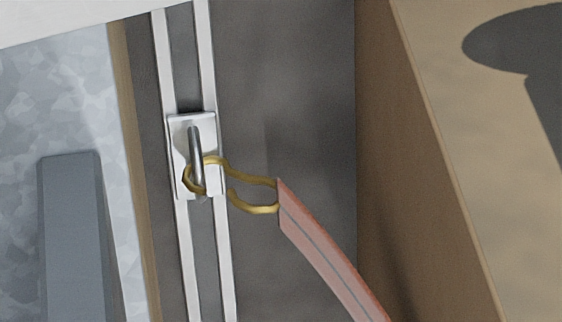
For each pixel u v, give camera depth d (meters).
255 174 0.882
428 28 0.677
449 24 0.679
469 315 0.600
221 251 0.911
